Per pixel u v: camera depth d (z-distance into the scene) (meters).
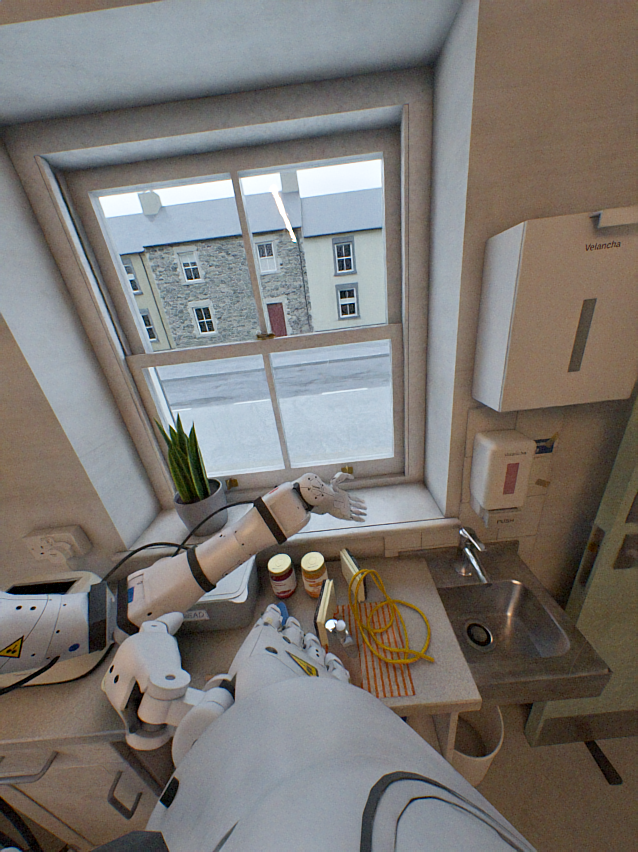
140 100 0.601
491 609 0.825
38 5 0.427
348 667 0.569
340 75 0.599
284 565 0.764
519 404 0.567
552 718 0.985
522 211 0.542
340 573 0.846
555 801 0.954
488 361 0.595
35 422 0.690
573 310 0.499
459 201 0.558
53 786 0.707
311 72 0.583
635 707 0.979
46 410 0.679
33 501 0.782
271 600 0.789
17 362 0.633
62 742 0.571
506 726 1.133
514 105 0.483
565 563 0.924
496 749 0.879
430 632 0.661
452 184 0.579
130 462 0.911
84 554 0.863
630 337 0.519
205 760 0.064
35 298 0.667
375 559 0.879
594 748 1.046
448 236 0.621
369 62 0.577
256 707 0.069
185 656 0.678
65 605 0.421
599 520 0.670
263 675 0.106
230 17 0.462
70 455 0.728
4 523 0.810
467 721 1.155
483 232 0.555
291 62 0.555
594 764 1.018
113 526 0.822
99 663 0.676
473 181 0.522
